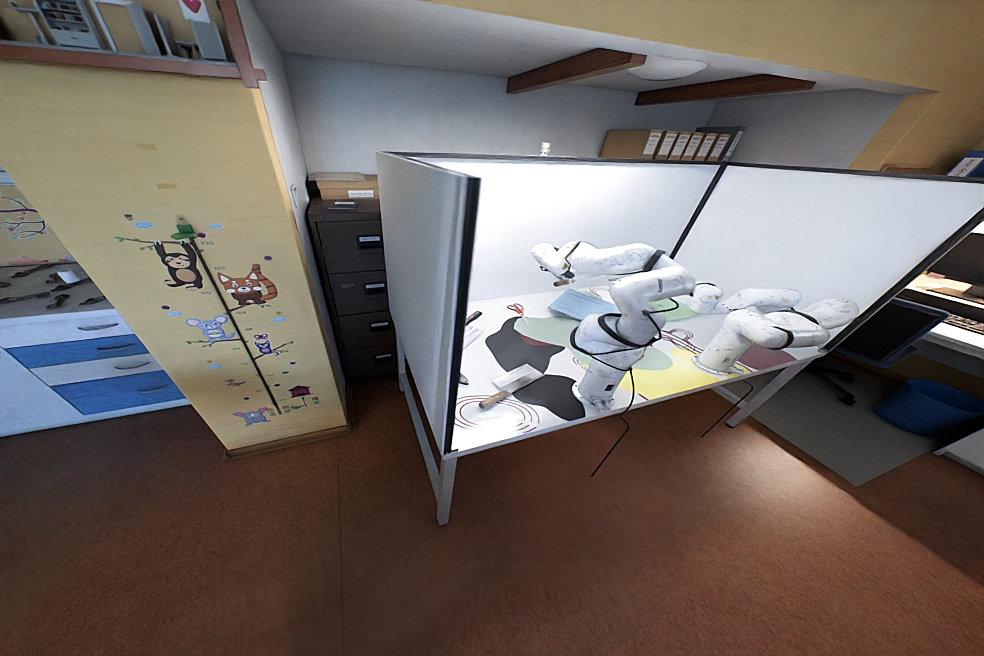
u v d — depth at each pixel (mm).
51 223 715
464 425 873
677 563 1090
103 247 773
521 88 1543
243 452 1396
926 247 1018
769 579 1059
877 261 1117
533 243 1449
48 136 630
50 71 580
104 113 633
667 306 1566
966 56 1251
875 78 1180
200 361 1056
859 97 1544
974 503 1322
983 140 1649
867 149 1546
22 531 1102
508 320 1401
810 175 1239
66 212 711
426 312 670
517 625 934
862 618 978
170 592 972
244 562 1046
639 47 920
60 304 1167
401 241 823
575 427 1602
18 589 965
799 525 1217
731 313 1052
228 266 892
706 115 2139
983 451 1401
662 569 1073
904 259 1062
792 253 1327
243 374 1144
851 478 1403
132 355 1336
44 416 1386
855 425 1682
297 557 1064
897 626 964
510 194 1258
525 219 1354
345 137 1585
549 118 1833
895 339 1493
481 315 1433
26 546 1063
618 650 896
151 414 1575
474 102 1663
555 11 754
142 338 946
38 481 1259
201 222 804
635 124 2022
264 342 1086
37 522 1129
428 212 524
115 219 746
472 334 1274
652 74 1118
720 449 1516
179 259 841
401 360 1604
